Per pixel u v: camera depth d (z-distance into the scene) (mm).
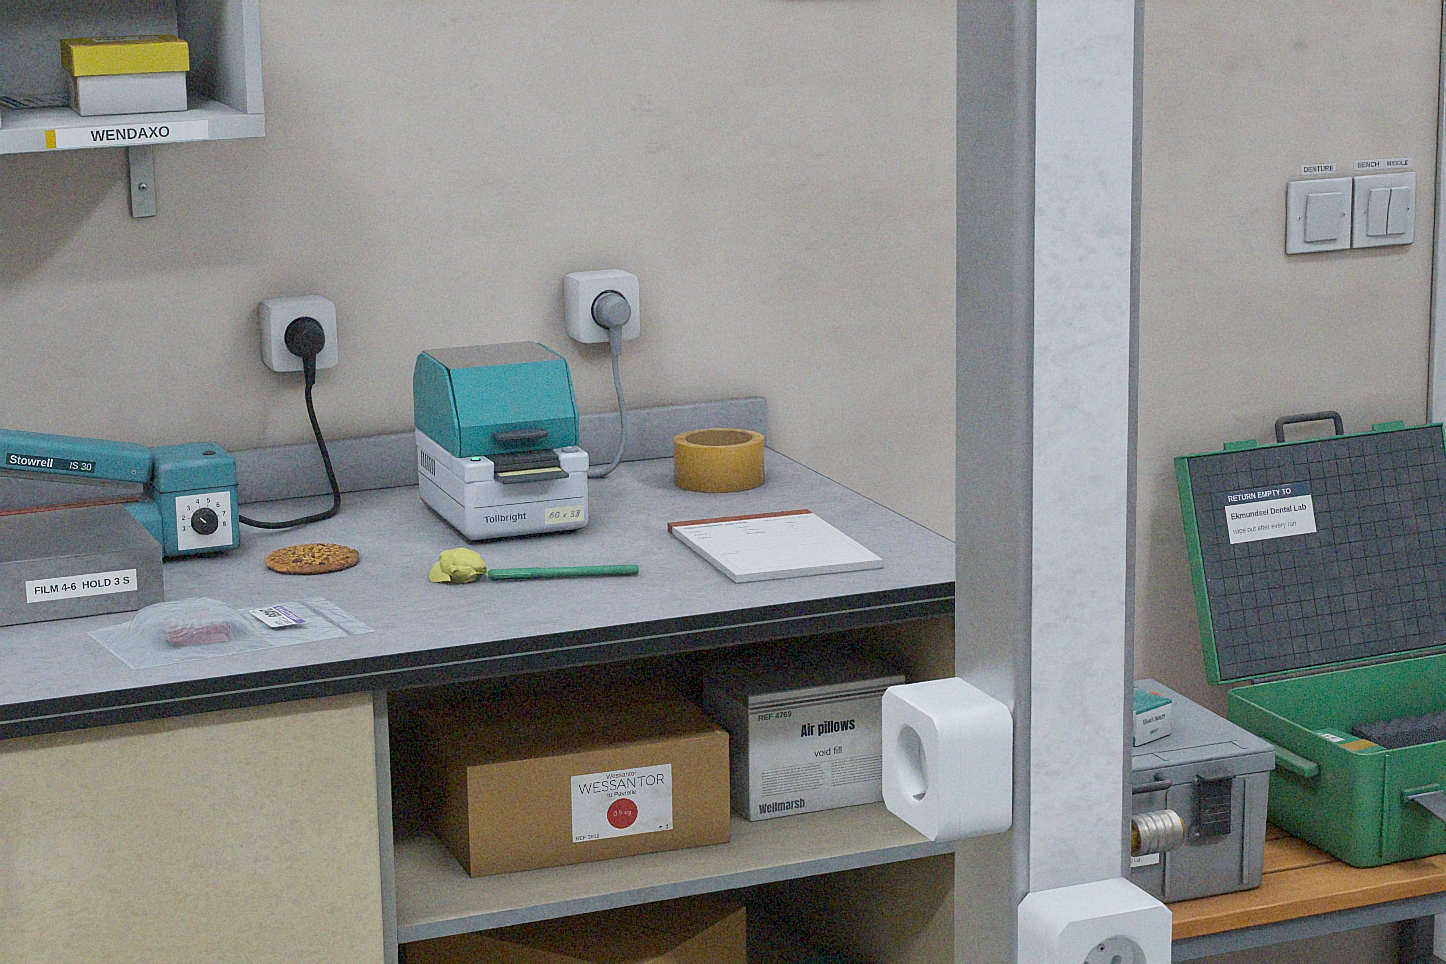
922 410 3596
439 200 3319
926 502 3623
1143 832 1694
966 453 1635
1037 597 1604
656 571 3004
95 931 2720
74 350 3203
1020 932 1640
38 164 3149
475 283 3355
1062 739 1628
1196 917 3335
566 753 2983
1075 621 1616
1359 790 3439
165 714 2681
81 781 2686
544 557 3060
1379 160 3762
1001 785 1624
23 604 2854
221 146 3217
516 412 3121
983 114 1578
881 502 3600
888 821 3109
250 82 2934
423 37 3275
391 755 3330
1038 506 1593
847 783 3146
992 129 1570
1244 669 3680
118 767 2696
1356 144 3746
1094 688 1629
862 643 3280
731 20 3404
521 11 3310
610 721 3075
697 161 3423
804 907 3501
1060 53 1543
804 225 3489
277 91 3227
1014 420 1583
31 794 2672
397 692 3401
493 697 3446
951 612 2959
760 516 3165
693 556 3055
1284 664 3703
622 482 3354
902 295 3555
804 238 3492
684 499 3277
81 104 2938
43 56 3122
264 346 3262
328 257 3286
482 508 3093
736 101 3426
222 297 3251
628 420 3434
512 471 3099
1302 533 3730
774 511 3222
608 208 3395
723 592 2928
